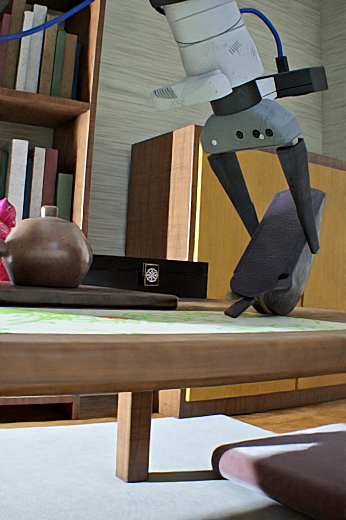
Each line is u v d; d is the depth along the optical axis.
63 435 1.322
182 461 1.182
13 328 0.345
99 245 1.851
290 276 0.560
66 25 1.750
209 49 0.519
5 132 1.684
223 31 0.513
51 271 0.654
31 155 1.546
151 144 1.774
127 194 1.904
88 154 1.525
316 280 1.810
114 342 0.321
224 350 0.354
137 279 0.932
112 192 1.875
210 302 0.871
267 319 0.549
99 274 0.892
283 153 0.550
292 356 0.384
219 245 1.606
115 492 0.978
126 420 1.042
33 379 0.290
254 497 0.978
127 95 1.902
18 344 0.289
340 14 2.301
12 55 1.464
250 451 1.055
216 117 0.578
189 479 1.070
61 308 0.558
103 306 0.599
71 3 1.693
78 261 0.669
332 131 2.340
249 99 0.549
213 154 0.628
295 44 2.320
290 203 0.666
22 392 0.288
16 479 0.996
